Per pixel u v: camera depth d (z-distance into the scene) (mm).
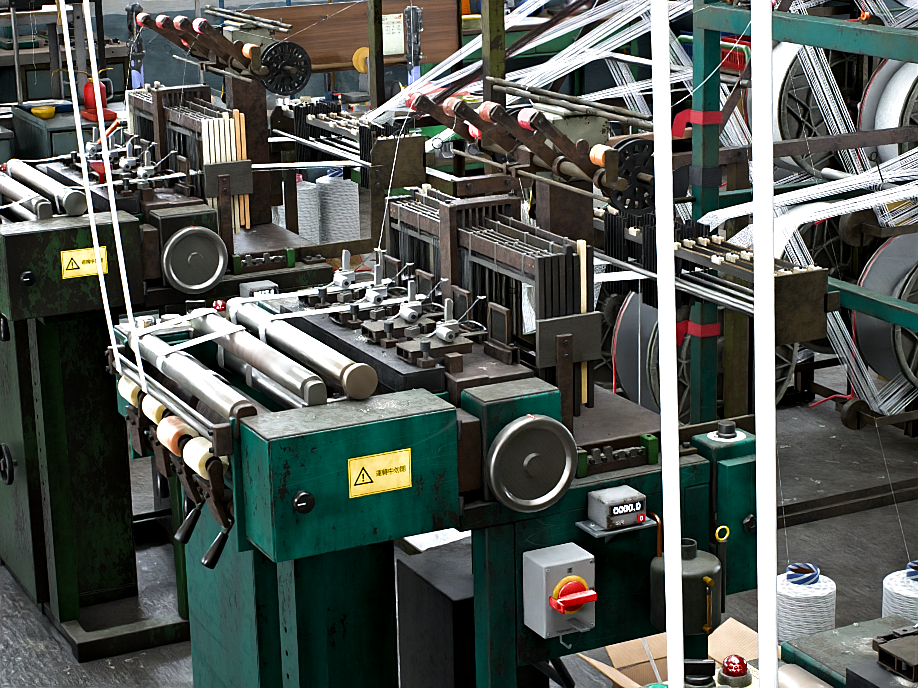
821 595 4101
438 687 3720
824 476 5691
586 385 3208
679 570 1671
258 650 3315
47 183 4580
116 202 4499
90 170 4753
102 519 4870
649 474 3193
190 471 3150
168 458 3285
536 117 3131
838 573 4992
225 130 4542
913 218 5766
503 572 3111
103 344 4772
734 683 2045
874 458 5832
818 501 5431
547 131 3145
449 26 7658
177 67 9525
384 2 7517
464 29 9505
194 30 4662
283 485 2902
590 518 3143
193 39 4803
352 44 7497
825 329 3381
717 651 4118
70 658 4606
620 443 3253
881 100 5516
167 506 5210
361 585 3375
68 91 8624
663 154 1583
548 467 3064
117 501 4877
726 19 3800
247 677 3384
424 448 2993
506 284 3395
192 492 3175
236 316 3437
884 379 6589
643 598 3243
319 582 3177
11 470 4782
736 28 3775
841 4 9989
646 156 3274
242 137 4564
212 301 4525
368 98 7359
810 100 5881
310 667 3204
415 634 3782
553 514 3129
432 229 3449
